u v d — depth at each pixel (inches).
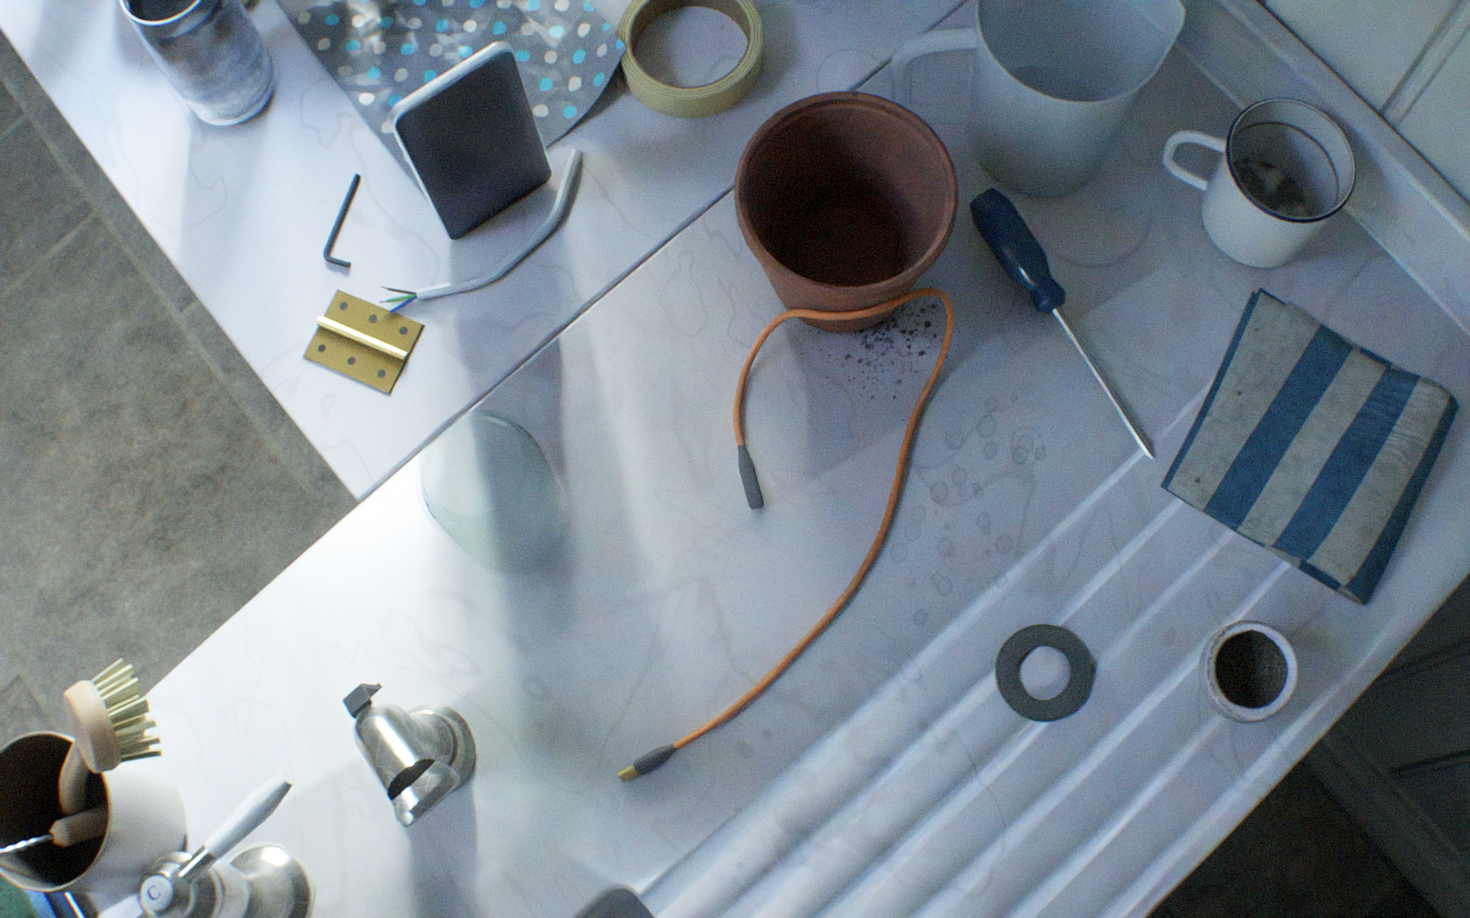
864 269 36.60
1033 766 33.65
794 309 34.67
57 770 32.38
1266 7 35.37
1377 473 34.07
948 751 33.79
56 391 75.17
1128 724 33.92
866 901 32.97
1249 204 33.91
